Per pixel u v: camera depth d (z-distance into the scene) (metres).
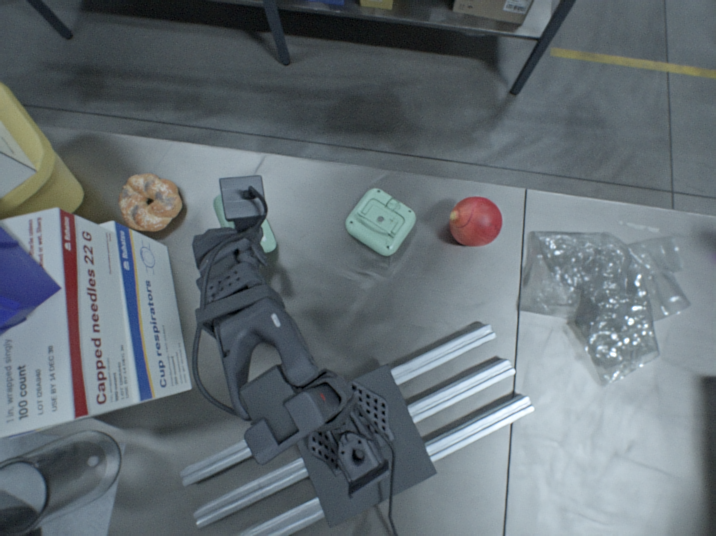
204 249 0.393
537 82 1.804
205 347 0.509
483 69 1.819
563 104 1.779
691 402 0.495
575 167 1.710
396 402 0.470
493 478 0.475
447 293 0.526
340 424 0.386
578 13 1.891
